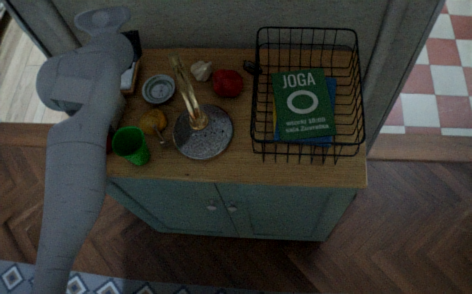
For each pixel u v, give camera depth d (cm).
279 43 105.6
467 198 177.7
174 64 76.8
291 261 173.7
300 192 107.2
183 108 107.8
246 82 109.6
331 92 104.7
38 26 111.0
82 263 180.6
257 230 159.4
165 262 178.2
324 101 103.5
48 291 36.6
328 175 96.1
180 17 107.3
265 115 104.7
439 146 189.9
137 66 111.4
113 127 103.4
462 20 223.5
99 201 42.0
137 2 102.5
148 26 111.6
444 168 185.3
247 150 100.9
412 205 179.2
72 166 40.4
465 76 206.5
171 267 177.0
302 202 116.2
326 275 169.6
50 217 38.7
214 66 112.9
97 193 41.6
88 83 43.4
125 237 184.7
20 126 216.8
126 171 101.2
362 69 122.8
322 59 110.9
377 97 134.3
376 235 175.0
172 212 141.4
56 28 109.3
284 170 97.7
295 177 96.7
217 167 99.6
